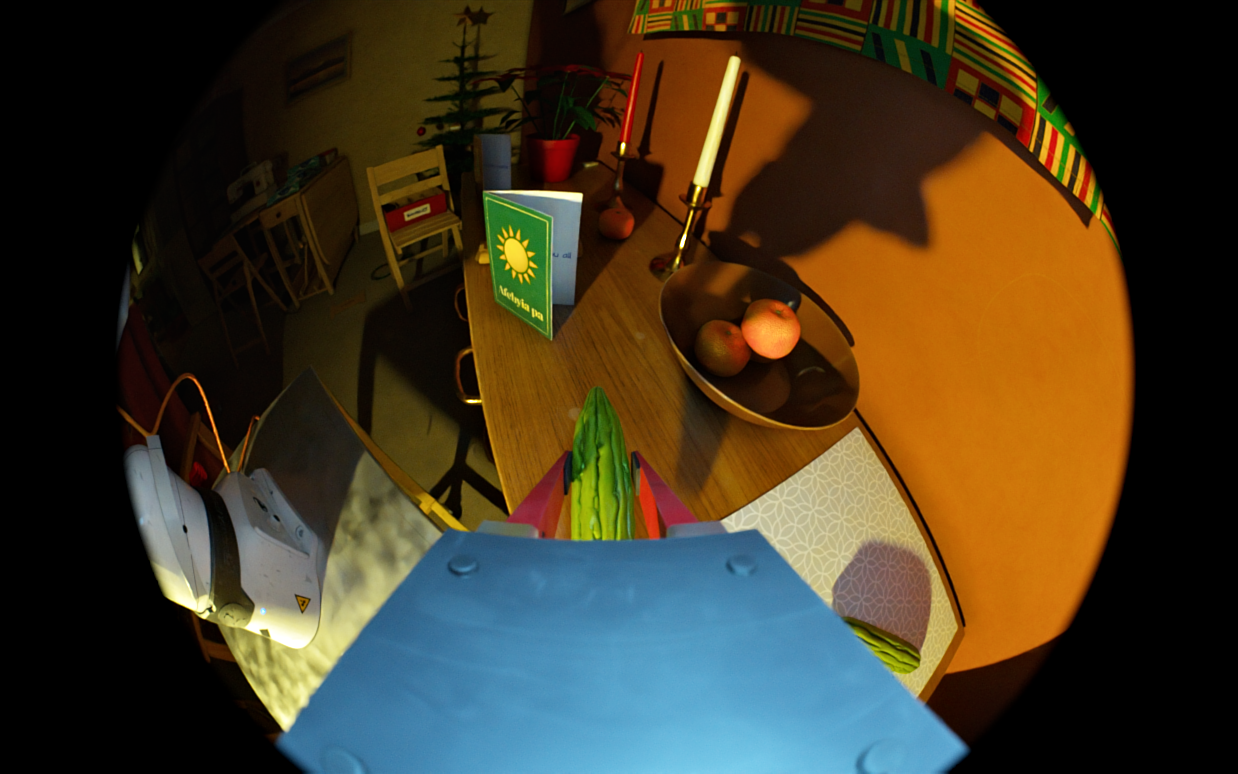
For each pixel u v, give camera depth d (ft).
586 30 2.257
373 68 3.041
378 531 0.713
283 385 3.205
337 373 3.629
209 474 0.948
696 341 1.084
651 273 1.546
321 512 0.672
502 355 1.081
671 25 1.044
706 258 1.759
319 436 0.830
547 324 1.112
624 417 1.005
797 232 1.297
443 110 4.967
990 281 0.525
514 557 0.190
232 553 0.220
